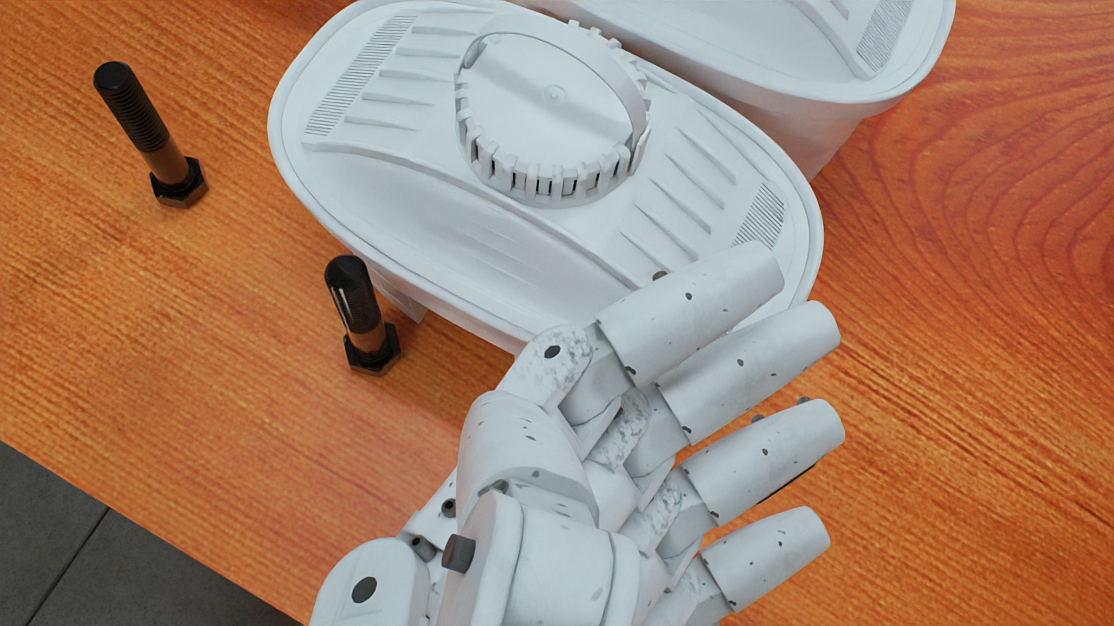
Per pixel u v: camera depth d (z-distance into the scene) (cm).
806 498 31.4
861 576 30.5
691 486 16.3
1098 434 33.2
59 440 30.1
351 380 31.7
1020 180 37.3
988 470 32.3
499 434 9.3
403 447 31.0
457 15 25.8
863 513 31.3
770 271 13.9
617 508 14.6
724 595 16.8
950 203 36.5
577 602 7.5
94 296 32.2
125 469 30.0
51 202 33.5
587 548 7.7
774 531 17.0
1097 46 40.4
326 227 24.7
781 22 26.9
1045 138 38.2
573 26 23.1
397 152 23.0
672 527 16.0
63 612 94.3
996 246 35.9
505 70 22.4
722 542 17.3
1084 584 31.0
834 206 36.1
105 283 32.4
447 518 12.4
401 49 25.5
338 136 24.6
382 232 24.6
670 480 16.3
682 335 13.9
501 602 7.2
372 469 30.6
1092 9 41.3
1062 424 33.2
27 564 95.9
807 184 26.0
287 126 25.7
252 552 29.3
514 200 22.2
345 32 27.1
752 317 24.5
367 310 27.4
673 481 16.2
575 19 28.9
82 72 35.8
